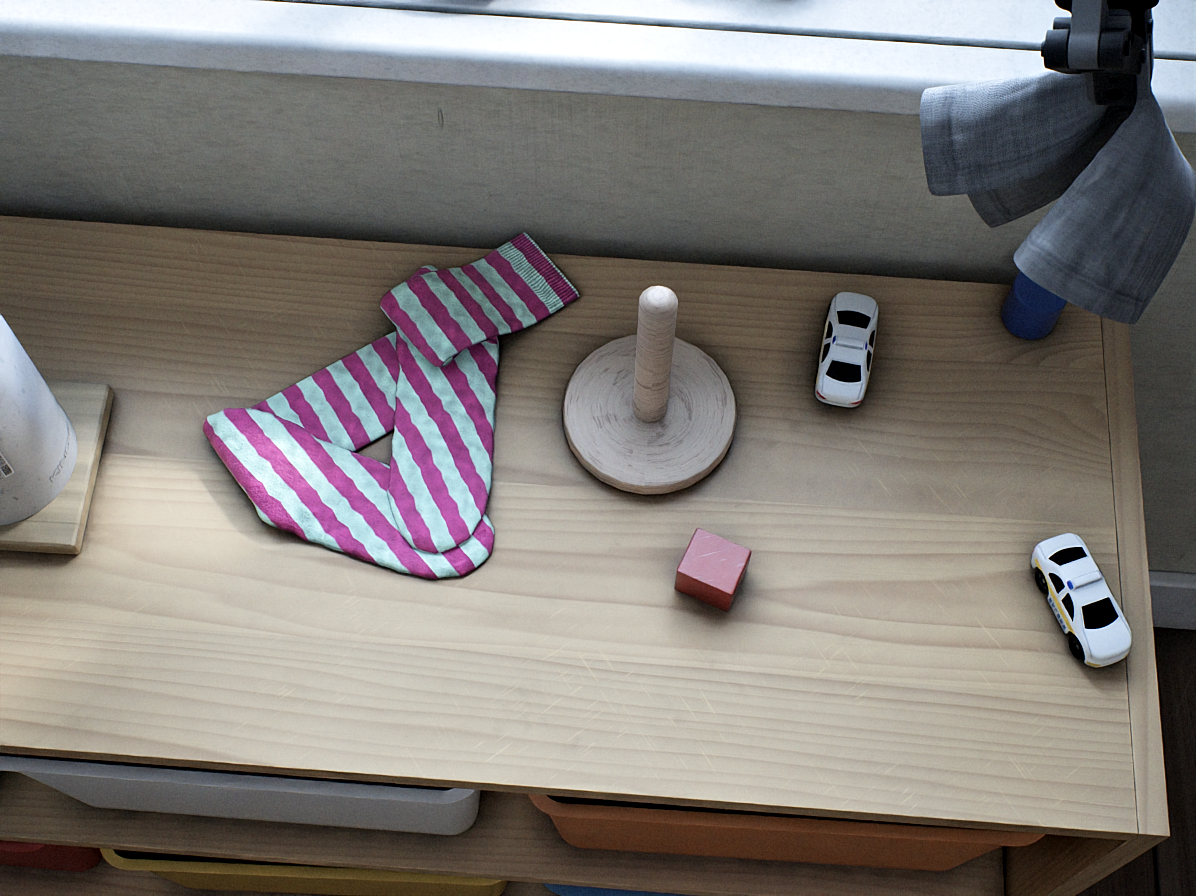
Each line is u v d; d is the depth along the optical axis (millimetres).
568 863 1176
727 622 938
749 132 952
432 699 916
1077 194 608
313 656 927
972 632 937
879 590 948
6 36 869
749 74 855
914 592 947
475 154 994
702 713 914
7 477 902
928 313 1032
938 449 989
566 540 960
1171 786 1543
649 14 870
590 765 900
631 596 945
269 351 1016
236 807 1130
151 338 1019
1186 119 856
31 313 1026
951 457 986
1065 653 931
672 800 898
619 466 965
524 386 1006
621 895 1261
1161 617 1584
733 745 906
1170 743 1562
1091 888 1500
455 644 931
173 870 1267
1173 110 851
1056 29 500
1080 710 916
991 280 1079
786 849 1116
